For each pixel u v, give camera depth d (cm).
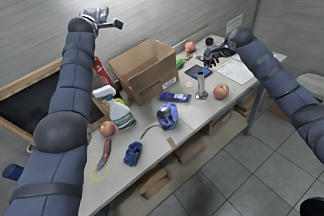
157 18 95.4
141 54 98.3
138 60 98.8
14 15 61.0
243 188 129.9
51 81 64.6
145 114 85.7
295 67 148.8
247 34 43.9
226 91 75.2
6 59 66.5
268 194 123.5
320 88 125.9
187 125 74.7
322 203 16.1
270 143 148.3
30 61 71.5
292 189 122.0
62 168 23.3
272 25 144.1
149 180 113.4
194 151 132.8
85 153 27.8
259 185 128.7
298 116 41.4
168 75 90.3
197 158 132.8
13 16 61.0
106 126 76.1
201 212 125.9
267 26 148.0
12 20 61.5
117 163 70.2
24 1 60.6
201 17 114.5
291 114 43.3
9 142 85.2
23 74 72.6
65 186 21.9
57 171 22.7
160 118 69.3
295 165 132.0
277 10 134.4
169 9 96.8
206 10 113.6
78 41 37.8
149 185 111.1
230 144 156.5
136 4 84.3
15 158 91.9
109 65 94.1
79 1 70.0
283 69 42.5
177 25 106.4
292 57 145.9
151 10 90.7
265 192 124.7
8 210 19.1
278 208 116.7
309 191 118.9
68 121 27.1
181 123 76.3
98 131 85.5
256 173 134.8
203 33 121.7
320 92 123.6
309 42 129.3
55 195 20.6
